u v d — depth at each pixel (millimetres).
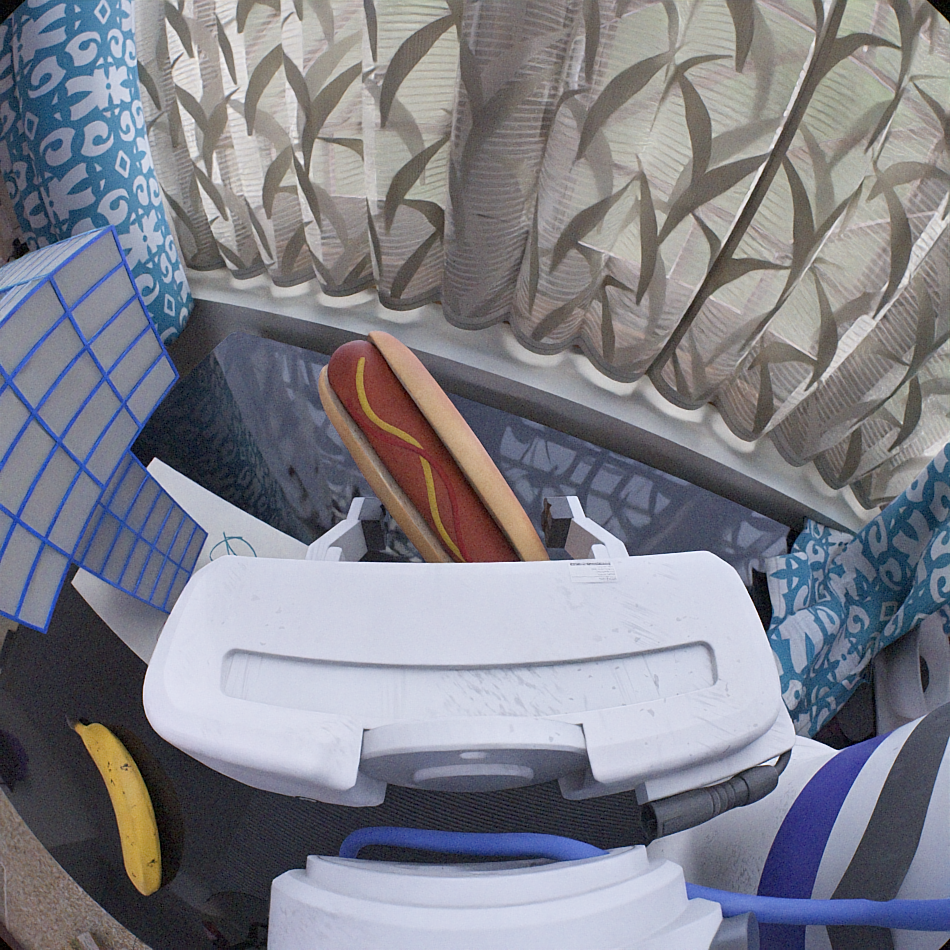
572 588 114
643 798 73
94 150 147
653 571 119
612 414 405
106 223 216
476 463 143
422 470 142
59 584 103
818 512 379
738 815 86
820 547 354
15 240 329
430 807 205
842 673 257
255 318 455
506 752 67
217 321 483
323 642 96
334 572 117
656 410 421
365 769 79
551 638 100
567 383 422
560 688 90
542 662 94
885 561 270
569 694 88
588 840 197
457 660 94
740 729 71
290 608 104
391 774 81
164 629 87
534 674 93
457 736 66
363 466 144
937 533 188
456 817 203
